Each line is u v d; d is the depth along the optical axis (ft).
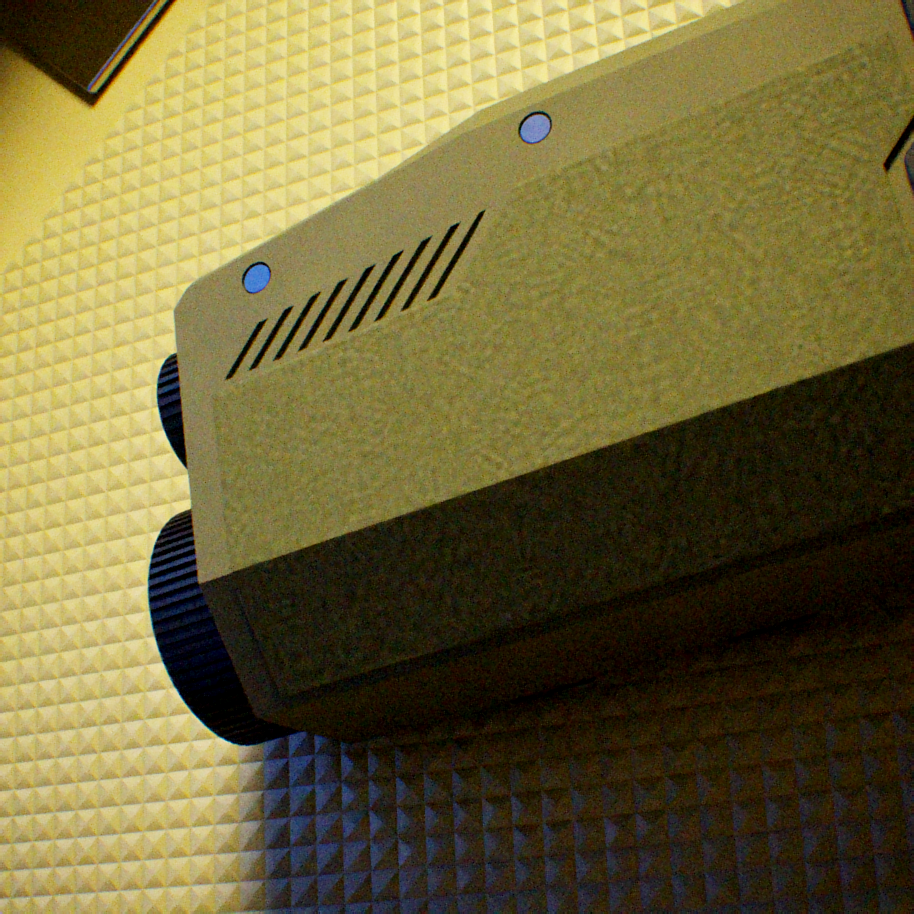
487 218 0.631
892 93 0.564
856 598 0.627
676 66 0.613
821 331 0.549
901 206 0.552
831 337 0.546
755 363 0.556
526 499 0.587
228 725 0.687
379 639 0.618
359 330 0.642
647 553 0.578
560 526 0.585
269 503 0.633
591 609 0.592
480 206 0.634
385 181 0.660
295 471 0.632
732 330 0.564
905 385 0.536
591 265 0.599
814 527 0.558
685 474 0.567
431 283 0.633
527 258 0.613
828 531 0.556
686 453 0.565
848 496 0.551
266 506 0.633
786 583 0.592
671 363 0.571
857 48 0.576
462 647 0.612
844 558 0.575
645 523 0.576
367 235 0.655
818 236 0.560
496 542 0.594
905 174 0.555
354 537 0.611
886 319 0.539
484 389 0.604
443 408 0.609
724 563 0.570
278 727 0.691
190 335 0.682
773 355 0.554
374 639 0.619
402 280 0.643
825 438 0.549
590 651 0.633
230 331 0.673
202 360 0.675
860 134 0.565
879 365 0.537
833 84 0.576
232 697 0.674
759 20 0.602
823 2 0.592
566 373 0.590
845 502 0.552
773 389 0.550
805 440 0.551
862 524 0.555
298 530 0.622
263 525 0.631
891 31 0.575
